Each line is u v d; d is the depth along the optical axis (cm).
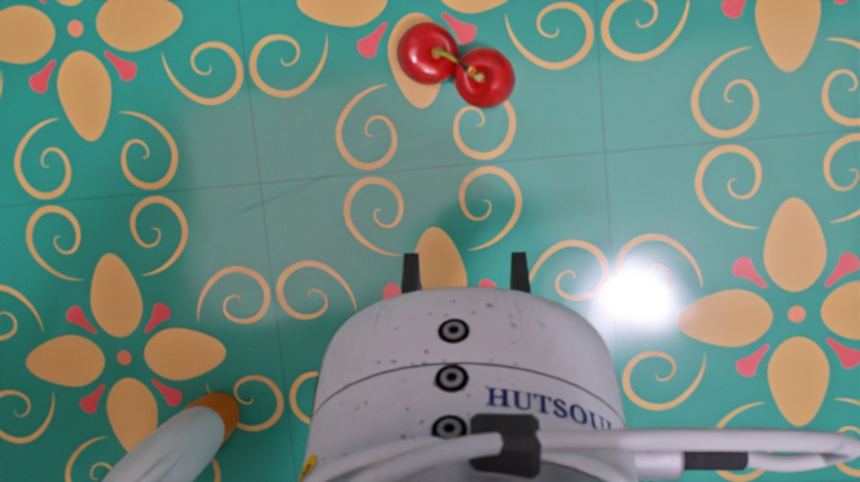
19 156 35.7
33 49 34.9
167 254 35.6
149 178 35.2
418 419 14.9
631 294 33.6
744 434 11.9
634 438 12.0
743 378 33.7
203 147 34.7
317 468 15.0
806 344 33.2
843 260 32.5
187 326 36.0
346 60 33.5
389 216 34.3
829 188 32.2
